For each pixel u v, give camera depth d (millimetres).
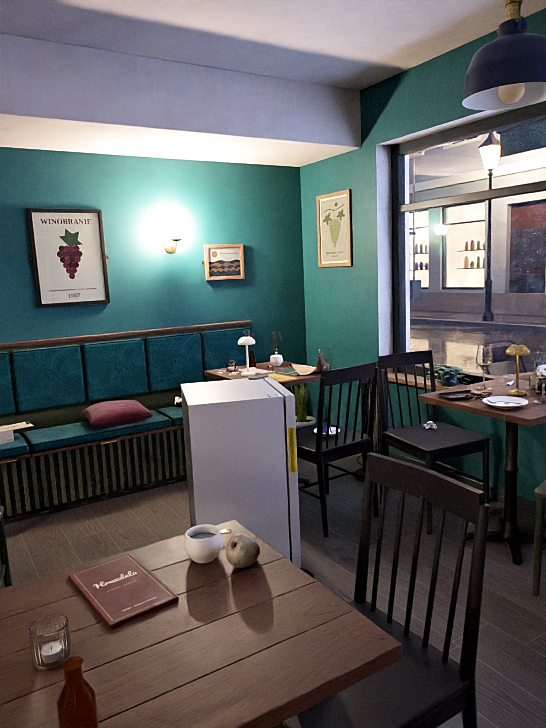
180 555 1327
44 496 3381
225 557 1308
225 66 3348
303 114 3707
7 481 3264
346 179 4152
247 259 4466
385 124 3756
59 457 3400
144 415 3621
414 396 3834
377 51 3221
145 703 875
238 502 2461
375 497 3192
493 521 3097
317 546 2903
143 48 3034
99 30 2792
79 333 3864
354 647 981
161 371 4102
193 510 2568
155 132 3303
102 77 3039
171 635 1035
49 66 2902
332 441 3116
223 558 1304
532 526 3021
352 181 4099
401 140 3758
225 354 4356
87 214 3794
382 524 1556
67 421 3859
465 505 1311
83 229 3791
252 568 1256
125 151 3770
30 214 3603
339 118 3856
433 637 2162
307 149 3955
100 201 3837
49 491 3404
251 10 2647
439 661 1363
